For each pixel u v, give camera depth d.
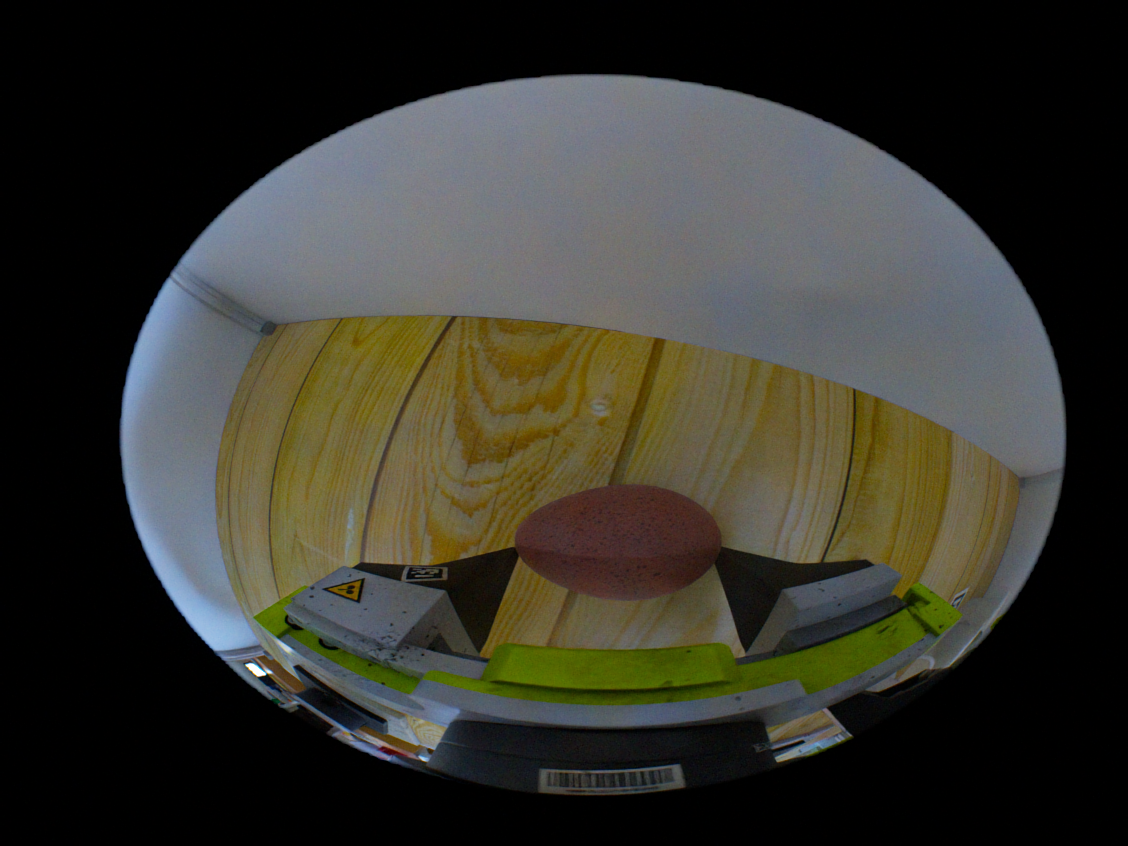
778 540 0.138
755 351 0.153
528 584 0.142
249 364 0.208
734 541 0.140
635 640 0.130
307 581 0.146
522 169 0.052
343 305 0.171
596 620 0.135
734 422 0.154
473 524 0.151
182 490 0.104
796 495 0.143
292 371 0.190
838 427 0.149
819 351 0.129
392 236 0.089
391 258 0.110
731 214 0.061
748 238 0.071
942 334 0.064
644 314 0.145
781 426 0.152
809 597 0.051
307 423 0.175
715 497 0.146
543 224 0.085
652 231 0.081
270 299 0.143
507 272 0.124
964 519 0.117
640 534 0.091
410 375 0.174
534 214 0.079
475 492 0.155
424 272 0.126
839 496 0.140
